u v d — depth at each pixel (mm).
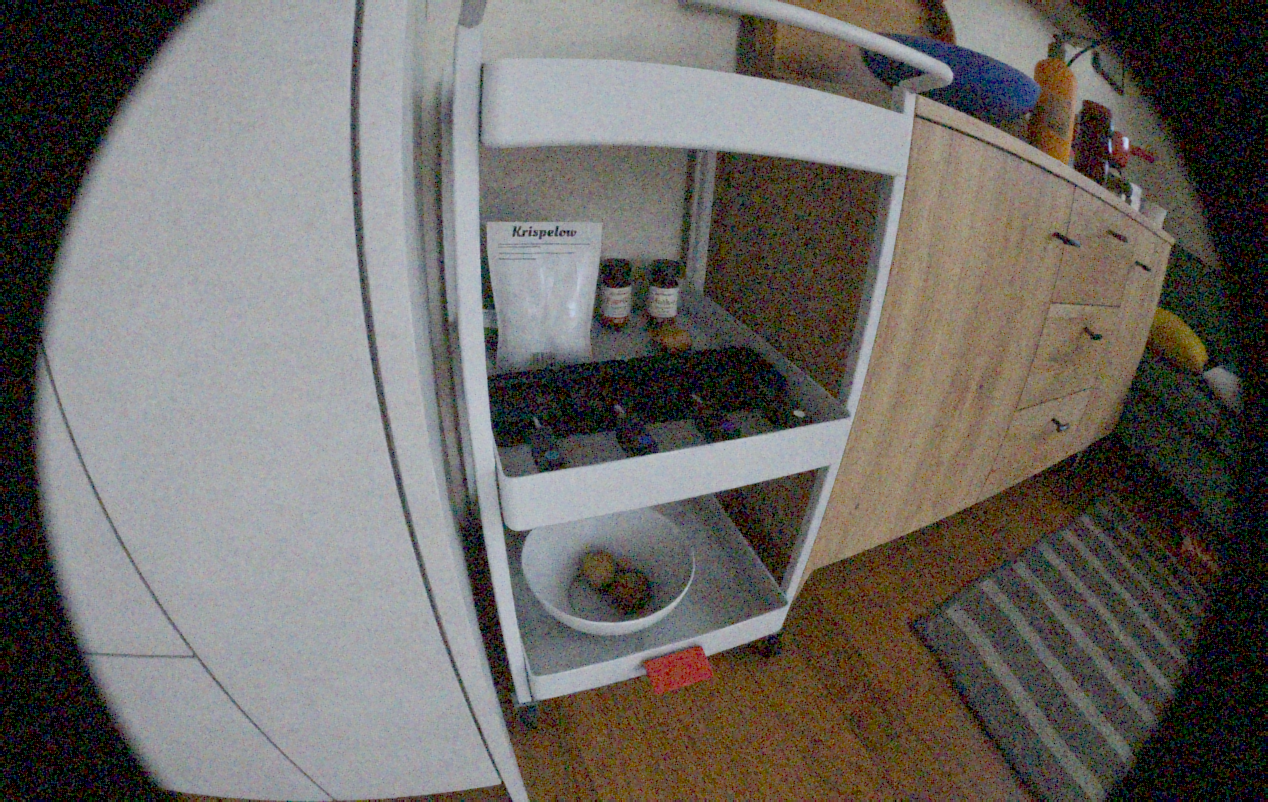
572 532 810
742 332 742
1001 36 835
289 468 228
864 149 388
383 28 149
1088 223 634
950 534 1065
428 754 401
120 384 166
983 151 484
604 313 805
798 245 665
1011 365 715
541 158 734
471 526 949
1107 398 1026
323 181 173
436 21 564
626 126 323
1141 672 648
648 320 830
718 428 540
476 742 411
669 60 710
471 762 430
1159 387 1014
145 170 131
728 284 849
